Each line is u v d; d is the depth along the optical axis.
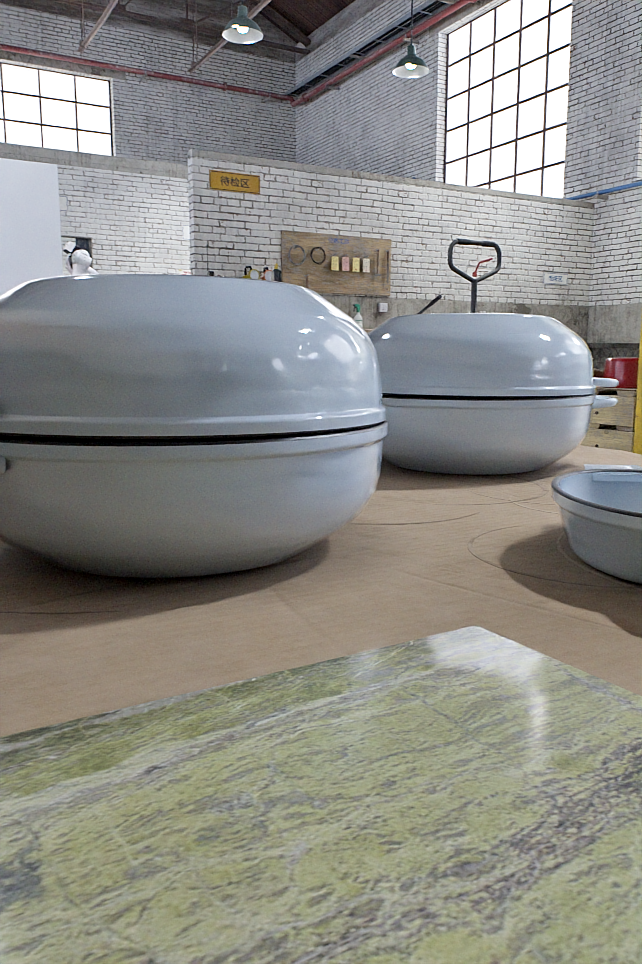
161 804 0.189
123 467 0.329
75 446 0.327
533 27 10.095
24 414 0.333
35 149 9.492
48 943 0.145
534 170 10.243
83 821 0.182
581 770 0.205
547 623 0.320
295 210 7.393
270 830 0.179
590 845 0.174
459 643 0.295
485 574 0.391
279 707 0.242
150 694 0.252
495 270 4.227
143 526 0.337
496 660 0.279
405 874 0.164
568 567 0.404
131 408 0.325
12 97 13.109
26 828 0.180
